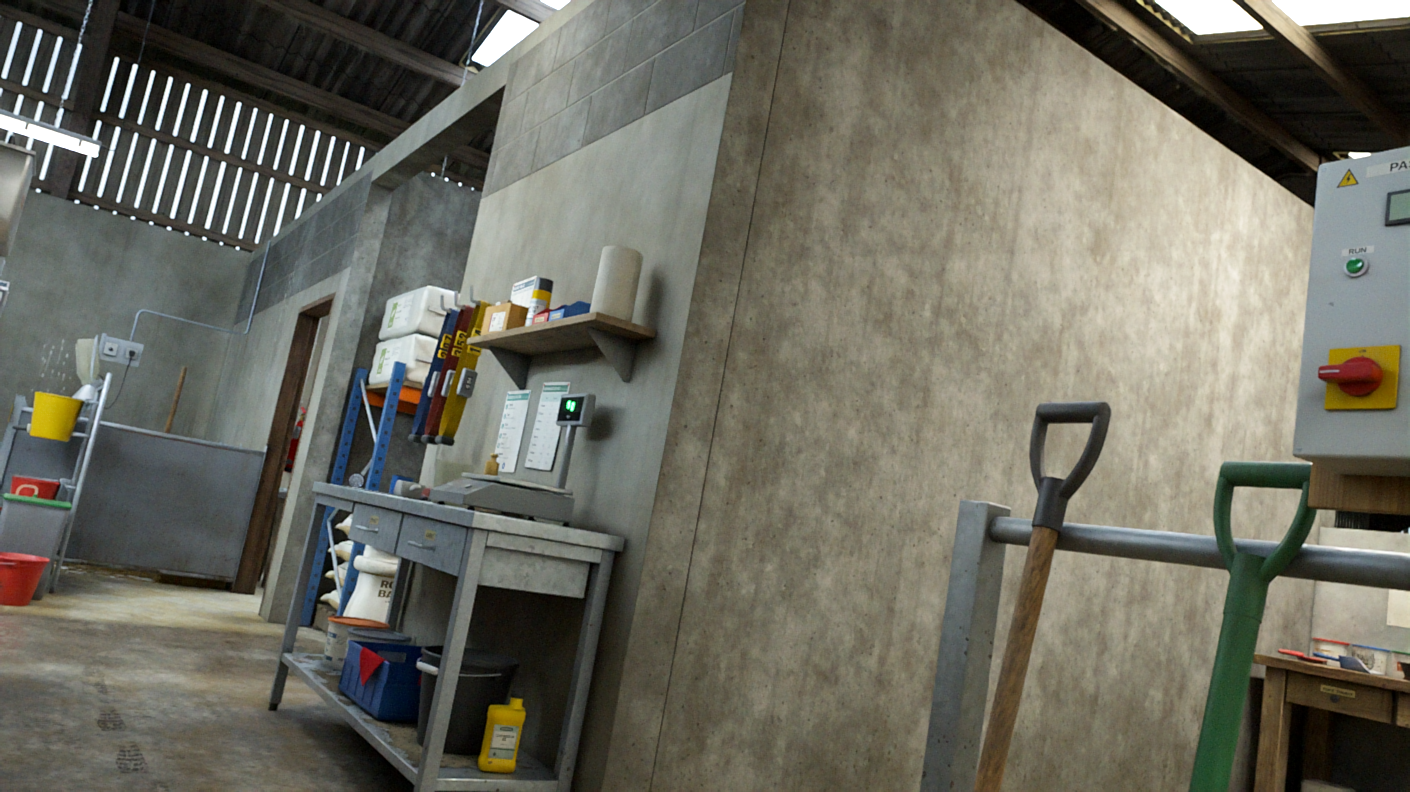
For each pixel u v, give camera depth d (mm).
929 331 3284
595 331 2884
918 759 3217
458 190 6729
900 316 3210
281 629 5786
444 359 4085
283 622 6005
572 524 3027
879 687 3126
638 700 2634
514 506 2750
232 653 4788
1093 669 3748
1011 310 3521
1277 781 4188
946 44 3357
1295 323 4677
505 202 4180
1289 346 4640
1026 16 3599
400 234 6501
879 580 3135
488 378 3880
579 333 2998
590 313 2786
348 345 6252
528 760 2803
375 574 5199
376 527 3192
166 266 9614
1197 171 4223
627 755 2612
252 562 7106
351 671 3209
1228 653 1169
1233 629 1176
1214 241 4288
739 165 2856
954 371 3348
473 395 3972
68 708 3317
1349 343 1063
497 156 4402
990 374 3451
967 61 3415
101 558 6580
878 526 3137
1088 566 3743
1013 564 3500
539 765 2769
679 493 2719
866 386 3119
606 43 3664
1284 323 4618
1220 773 1131
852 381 3086
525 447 3443
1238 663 1161
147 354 9509
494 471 2853
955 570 1590
